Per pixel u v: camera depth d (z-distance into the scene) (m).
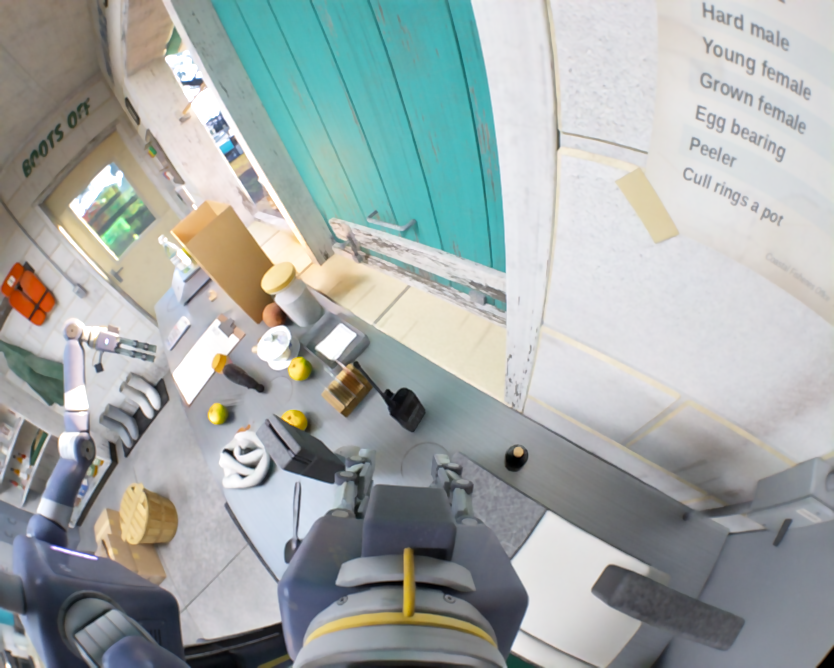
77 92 0.799
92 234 1.504
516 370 0.429
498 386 0.586
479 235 0.517
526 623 0.203
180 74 7.150
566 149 0.153
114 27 0.307
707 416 0.194
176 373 0.892
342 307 0.858
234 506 0.558
